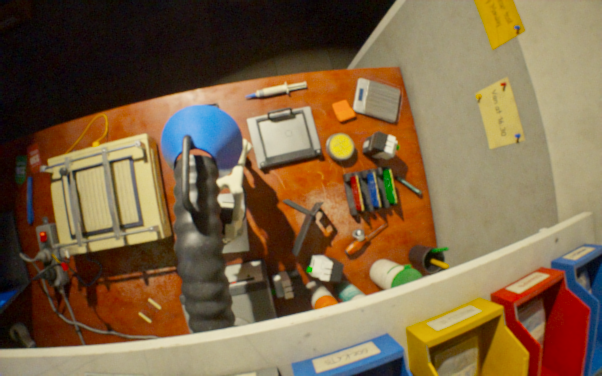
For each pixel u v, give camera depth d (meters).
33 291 0.638
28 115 1.317
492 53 0.470
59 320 0.649
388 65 0.883
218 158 0.375
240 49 1.520
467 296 0.279
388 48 0.852
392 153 0.728
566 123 0.354
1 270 0.603
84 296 0.666
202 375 0.237
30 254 0.641
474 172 0.613
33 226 0.646
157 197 0.643
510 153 0.494
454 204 0.712
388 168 0.767
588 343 0.235
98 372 0.221
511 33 0.408
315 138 0.758
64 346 0.647
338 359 0.239
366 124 0.793
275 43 1.550
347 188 0.774
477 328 0.277
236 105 0.742
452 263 0.757
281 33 1.556
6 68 1.283
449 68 0.610
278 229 0.751
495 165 0.542
